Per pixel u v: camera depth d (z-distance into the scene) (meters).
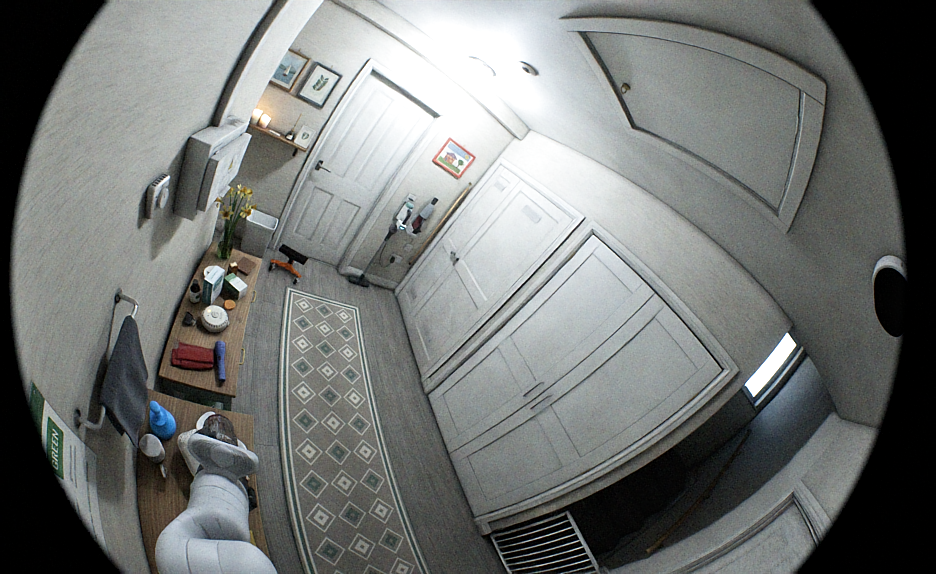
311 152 2.000
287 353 1.776
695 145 0.678
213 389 0.680
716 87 0.376
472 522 1.567
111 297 0.236
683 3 0.230
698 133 0.610
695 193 0.940
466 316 2.383
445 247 2.899
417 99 2.088
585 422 1.377
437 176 2.631
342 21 1.369
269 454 1.149
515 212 2.321
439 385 2.350
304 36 1.335
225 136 0.533
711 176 0.706
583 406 1.424
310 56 1.473
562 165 2.061
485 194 2.696
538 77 1.232
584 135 1.547
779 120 0.244
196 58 0.240
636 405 1.200
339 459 1.435
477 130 2.434
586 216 1.785
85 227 0.120
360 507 1.244
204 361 0.705
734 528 0.448
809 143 0.178
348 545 0.984
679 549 0.676
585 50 0.696
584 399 1.436
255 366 1.509
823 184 0.195
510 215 2.355
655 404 1.124
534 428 1.598
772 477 0.505
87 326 0.145
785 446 0.601
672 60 0.437
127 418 0.203
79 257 0.115
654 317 1.282
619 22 0.444
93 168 0.104
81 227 0.109
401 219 2.661
